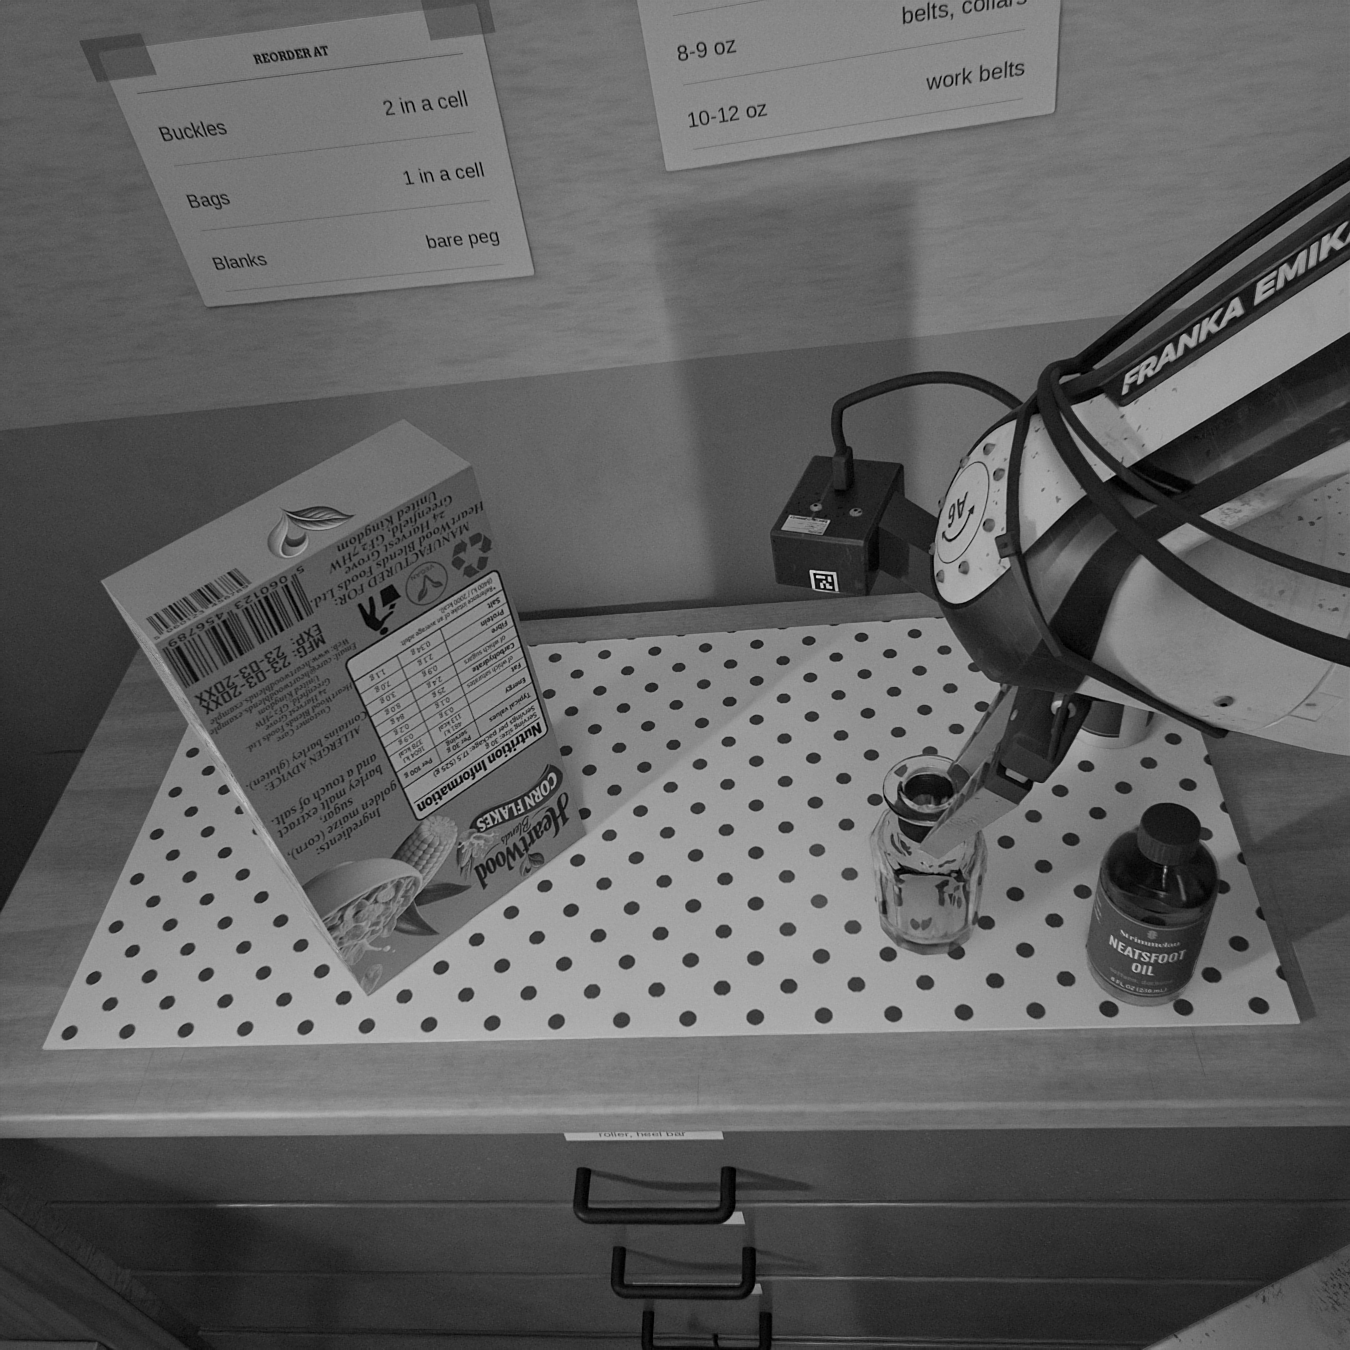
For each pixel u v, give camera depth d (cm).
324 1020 78.3
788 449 92.4
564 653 99.7
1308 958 71.6
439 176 78.8
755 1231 86.1
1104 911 67.3
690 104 74.7
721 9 70.8
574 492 96.4
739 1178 79.8
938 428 90.3
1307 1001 69.8
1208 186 76.6
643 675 96.5
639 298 84.3
